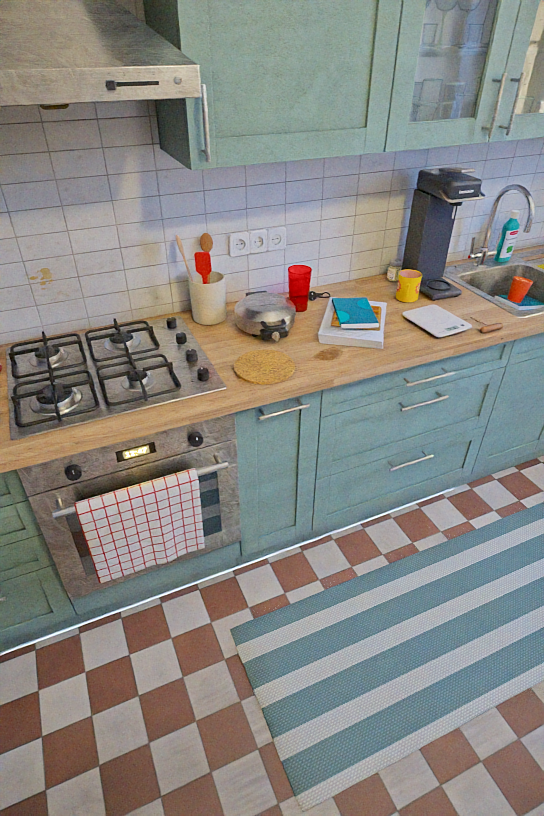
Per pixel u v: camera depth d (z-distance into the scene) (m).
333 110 1.411
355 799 1.460
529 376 2.071
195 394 1.472
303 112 1.382
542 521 2.270
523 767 1.523
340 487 1.967
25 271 1.614
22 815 1.429
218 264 1.866
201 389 1.492
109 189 1.582
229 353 1.667
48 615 1.689
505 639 1.834
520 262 2.302
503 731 1.601
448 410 1.975
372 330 1.728
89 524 1.411
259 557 2.103
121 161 1.553
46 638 1.840
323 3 1.257
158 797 1.463
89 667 1.757
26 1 1.037
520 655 1.788
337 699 1.670
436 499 2.381
